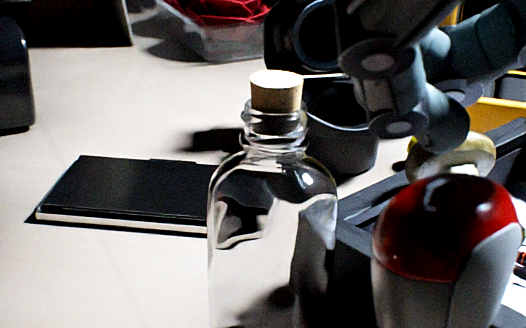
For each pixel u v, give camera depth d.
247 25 0.536
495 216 0.147
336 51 0.410
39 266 0.307
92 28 0.602
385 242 0.147
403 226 0.145
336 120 0.416
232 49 0.564
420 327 0.150
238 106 0.465
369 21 0.140
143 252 0.319
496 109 0.417
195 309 0.285
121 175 0.365
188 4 0.552
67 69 0.516
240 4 0.529
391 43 0.142
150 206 0.339
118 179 0.361
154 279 0.301
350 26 0.144
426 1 0.133
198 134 0.426
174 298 0.291
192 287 0.297
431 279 0.143
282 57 0.404
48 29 0.597
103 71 0.514
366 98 0.169
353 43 0.142
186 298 0.291
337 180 0.381
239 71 0.521
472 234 0.143
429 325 0.149
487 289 0.149
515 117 0.415
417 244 0.142
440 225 0.143
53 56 0.539
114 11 0.595
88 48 0.557
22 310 0.282
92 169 0.370
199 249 0.322
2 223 0.336
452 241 0.142
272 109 0.215
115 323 0.276
